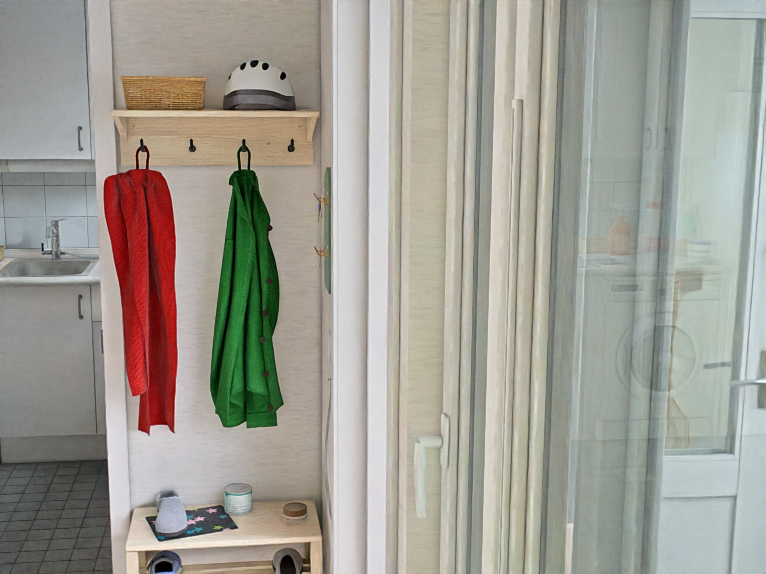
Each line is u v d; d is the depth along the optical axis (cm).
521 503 118.1
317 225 321.4
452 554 157.6
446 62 153.2
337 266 270.5
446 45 152.7
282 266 322.3
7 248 529.0
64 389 488.0
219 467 331.4
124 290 308.8
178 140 309.6
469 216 146.6
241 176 307.3
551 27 106.9
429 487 165.1
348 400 277.5
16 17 476.9
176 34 305.5
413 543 166.5
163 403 323.4
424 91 153.5
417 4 151.1
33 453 498.7
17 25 477.6
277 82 288.9
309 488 336.8
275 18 308.5
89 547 408.8
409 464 164.0
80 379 488.2
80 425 492.2
